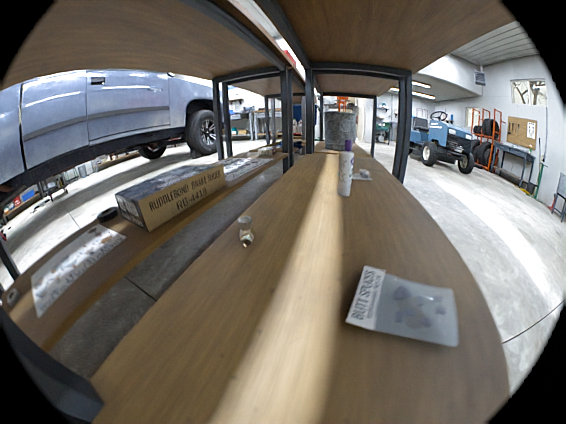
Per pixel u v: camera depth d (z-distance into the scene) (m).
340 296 0.183
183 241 0.639
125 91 1.164
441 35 0.229
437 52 0.347
